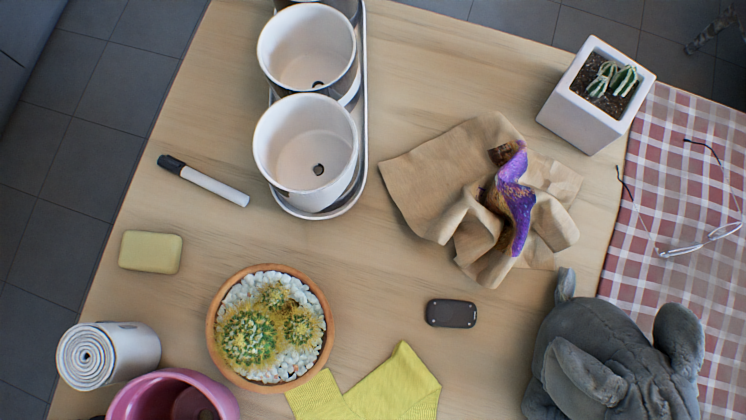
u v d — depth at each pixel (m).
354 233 0.651
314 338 0.543
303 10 0.589
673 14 1.665
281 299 0.549
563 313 0.560
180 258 0.645
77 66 1.634
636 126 0.678
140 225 0.654
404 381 0.607
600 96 0.595
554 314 0.572
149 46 1.645
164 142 0.678
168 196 0.662
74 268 1.492
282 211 0.657
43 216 1.526
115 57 1.638
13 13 1.418
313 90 0.558
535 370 0.568
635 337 0.487
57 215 1.526
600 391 0.427
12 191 1.544
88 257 1.499
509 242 0.604
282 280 0.563
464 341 0.623
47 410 1.402
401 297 0.634
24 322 1.457
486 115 0.636
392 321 0.628
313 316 0.558
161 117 0.685
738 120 0.680
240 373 0.544
